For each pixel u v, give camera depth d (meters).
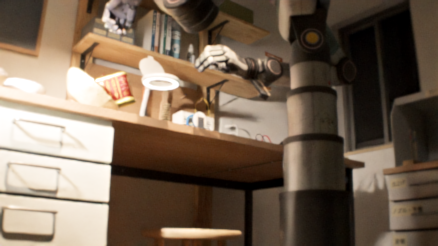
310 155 0.962
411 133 2.008
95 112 1.117
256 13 2.674
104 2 2.053
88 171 1.091
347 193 0.952
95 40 1.760
